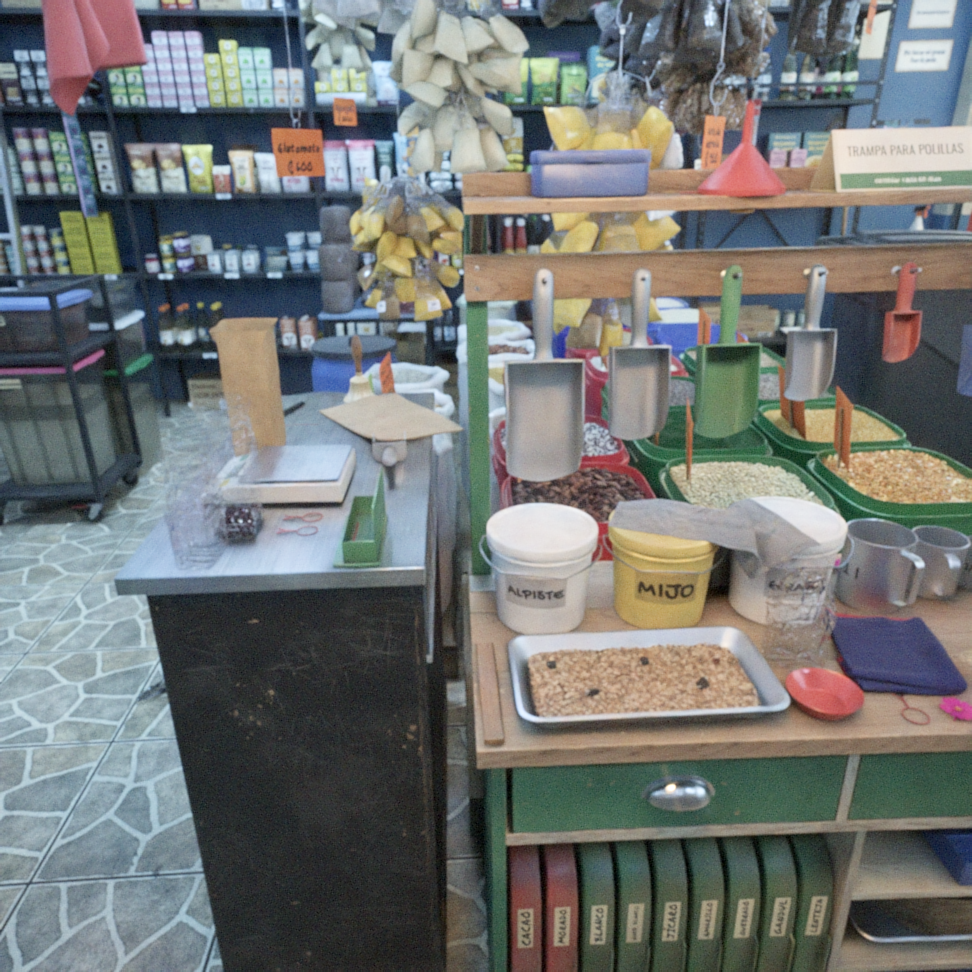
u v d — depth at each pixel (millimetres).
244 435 1474
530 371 1252
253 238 4890
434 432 1651
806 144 4725
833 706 1081
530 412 1266
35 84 4174
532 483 1809
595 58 4239
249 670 1193
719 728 1045
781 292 1230
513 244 4610
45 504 3672
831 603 1330
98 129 4616
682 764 1072
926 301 2599
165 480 3928
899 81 4719
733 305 1184
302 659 1190
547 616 1226
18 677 2449
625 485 1795
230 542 1195
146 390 4012
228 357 1414
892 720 1058
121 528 3422
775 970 1292
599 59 4241
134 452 3921
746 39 2601
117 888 1739
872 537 1357
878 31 4605
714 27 2195
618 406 1256
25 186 4435
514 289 1208
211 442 4447
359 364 1846
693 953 1268
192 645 1170
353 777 1285
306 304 5064
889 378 2737
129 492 3792
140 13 4049
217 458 1532
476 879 1742
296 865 1356
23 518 3532
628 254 1195
